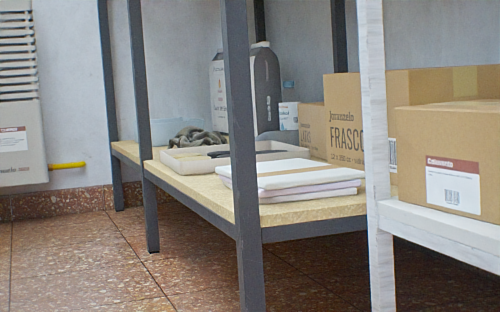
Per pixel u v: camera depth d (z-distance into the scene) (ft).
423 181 2.995
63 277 5.542
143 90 5.971
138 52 5.934
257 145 6.007
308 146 5.646
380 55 3.156
